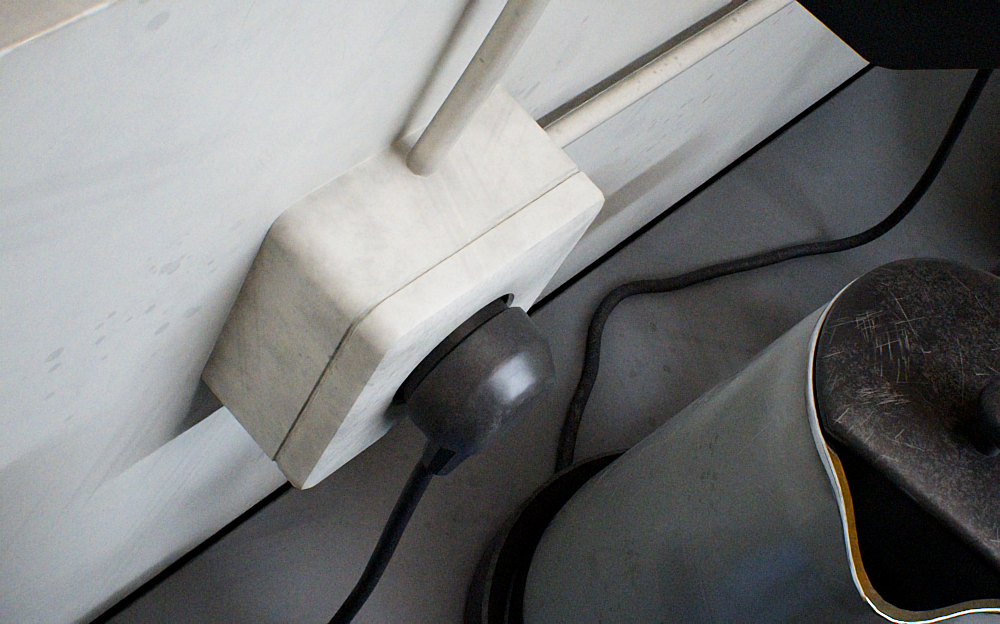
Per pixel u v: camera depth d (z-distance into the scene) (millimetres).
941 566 642
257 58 324
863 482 666
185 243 375
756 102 763
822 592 503
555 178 441
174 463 518
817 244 833
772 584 517
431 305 406
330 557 658
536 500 679
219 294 421
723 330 790
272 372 438
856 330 511
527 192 435
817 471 497
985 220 898
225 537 646
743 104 743
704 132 728
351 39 351
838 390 498
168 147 326
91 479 466
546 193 437
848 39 185
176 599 626
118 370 409
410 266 410
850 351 506
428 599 664
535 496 679
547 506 684
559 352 749
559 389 739
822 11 180
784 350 534
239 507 640
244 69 323
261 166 371
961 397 508
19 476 417
